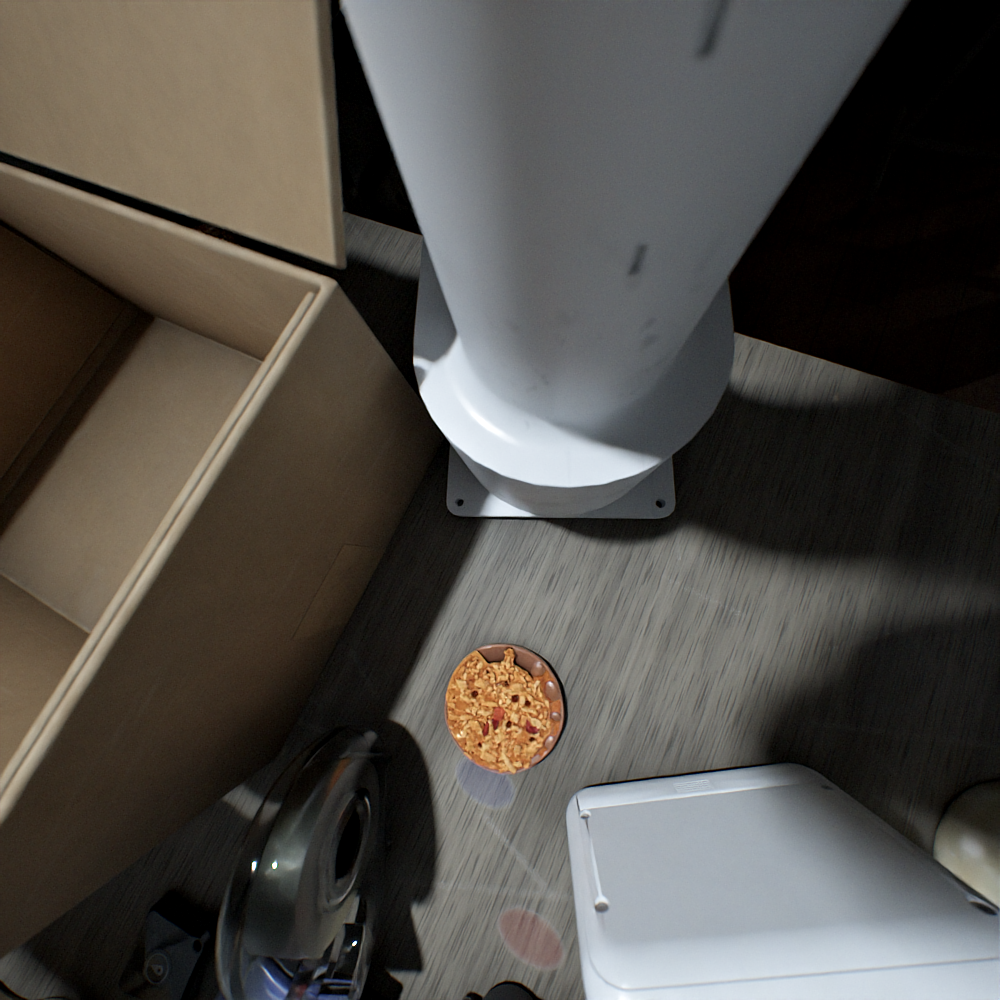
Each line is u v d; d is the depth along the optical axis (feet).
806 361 0.638
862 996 0.257
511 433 0.393
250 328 0.543
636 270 0.184
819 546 0.572
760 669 0.544
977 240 3.680
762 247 3.912
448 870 0.529
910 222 3.798
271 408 0.303
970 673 0.516
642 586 0.586
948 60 3.835
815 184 4.012
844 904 0.303
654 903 0.330
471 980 0.499
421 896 0.526
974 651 0.521
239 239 0.811
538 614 0.593
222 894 0.552
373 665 0.602
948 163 3.900
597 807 0.469
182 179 0.317
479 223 0.174
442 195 0.174
